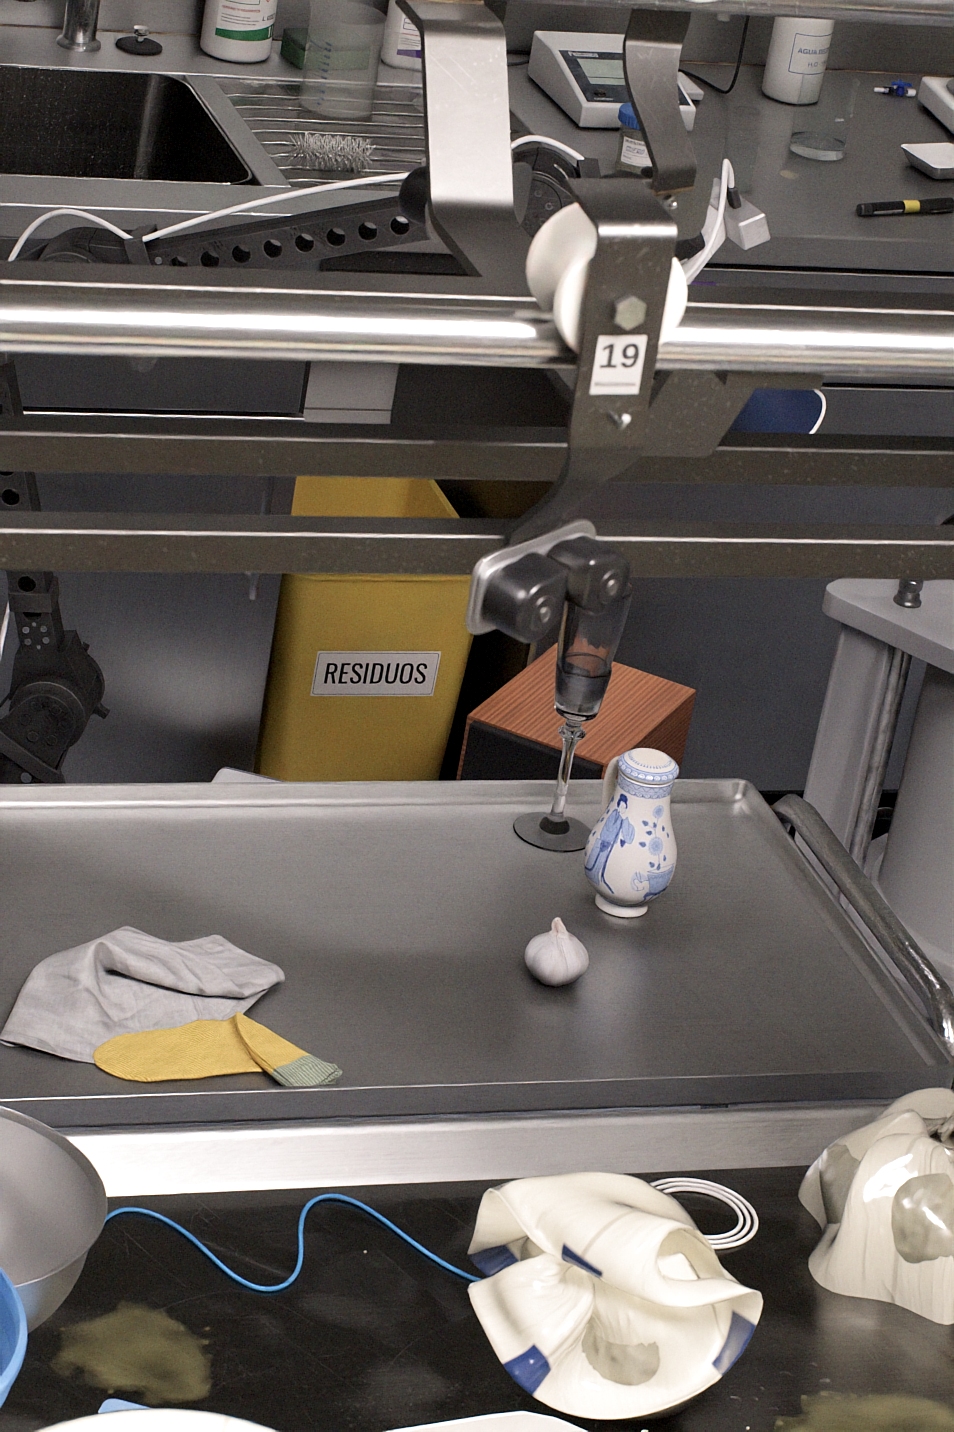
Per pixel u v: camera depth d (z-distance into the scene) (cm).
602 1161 312.8
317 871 350.4
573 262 195.8
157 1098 312.6
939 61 550.6
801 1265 305.6
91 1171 284.4
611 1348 279.9
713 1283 279.1
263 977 330.8
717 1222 309.0
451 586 505.0
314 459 236.9
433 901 349.0
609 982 341.5
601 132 509.0
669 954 347.2
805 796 422.0
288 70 511.5
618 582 208.6
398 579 501.5
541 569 205.1
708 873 360.9
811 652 515.6
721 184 343.3
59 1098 310.0
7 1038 318.3
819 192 501.8
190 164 498.4
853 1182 302.6
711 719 515.9
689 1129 315.5
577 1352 281.0
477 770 477.3
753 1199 312.5
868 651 412.1
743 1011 340.7
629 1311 278.4
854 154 516.8
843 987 346.8
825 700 417.3
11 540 219.5
